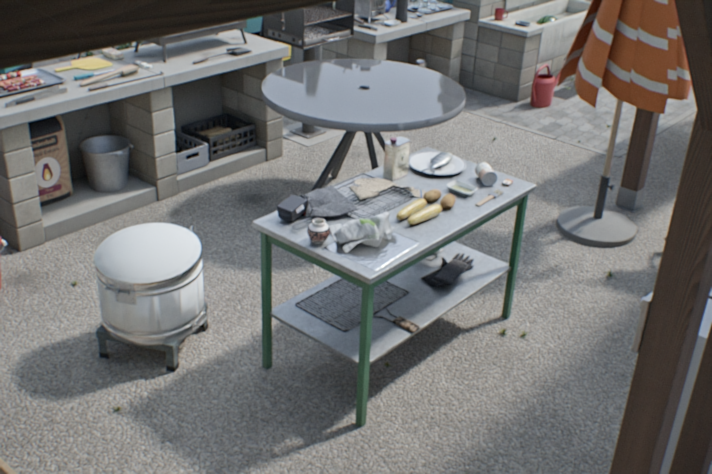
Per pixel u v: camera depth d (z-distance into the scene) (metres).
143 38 0.482
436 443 3.396
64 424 3.381
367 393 3.402
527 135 6.571
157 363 3.769
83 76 4.747
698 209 1.606
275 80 5.081
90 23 0.452
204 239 4.815
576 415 3.596
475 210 3.644
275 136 5.825
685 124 6.983
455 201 3.714
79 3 0.444
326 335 3.513
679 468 2.483
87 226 4.868
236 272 4.508
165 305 3.581
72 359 3.762
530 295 4.451
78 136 5.140
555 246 4.956
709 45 1.280
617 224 5.102
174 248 3.707
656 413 1.817
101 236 4.784
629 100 4.479
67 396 3.535
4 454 3.214
